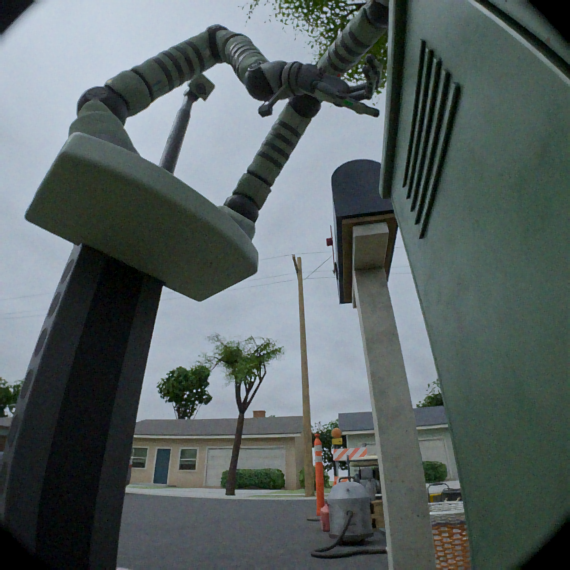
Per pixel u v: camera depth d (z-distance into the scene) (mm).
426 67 268
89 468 603
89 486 589
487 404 233
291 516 4283
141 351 794
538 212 154
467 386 272
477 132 207
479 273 233
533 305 167
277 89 616
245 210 987
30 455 532
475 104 202
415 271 412
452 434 318
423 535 588
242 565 1711
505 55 156
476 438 256
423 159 329
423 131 305
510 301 192
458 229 263
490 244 211
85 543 536
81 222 701
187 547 2144
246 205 989
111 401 691
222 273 880
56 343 645
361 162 943
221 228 750
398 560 573
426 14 250
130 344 778
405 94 356
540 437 163
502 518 204
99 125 640
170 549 2040
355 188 890
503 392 207
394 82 367
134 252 797
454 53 217
